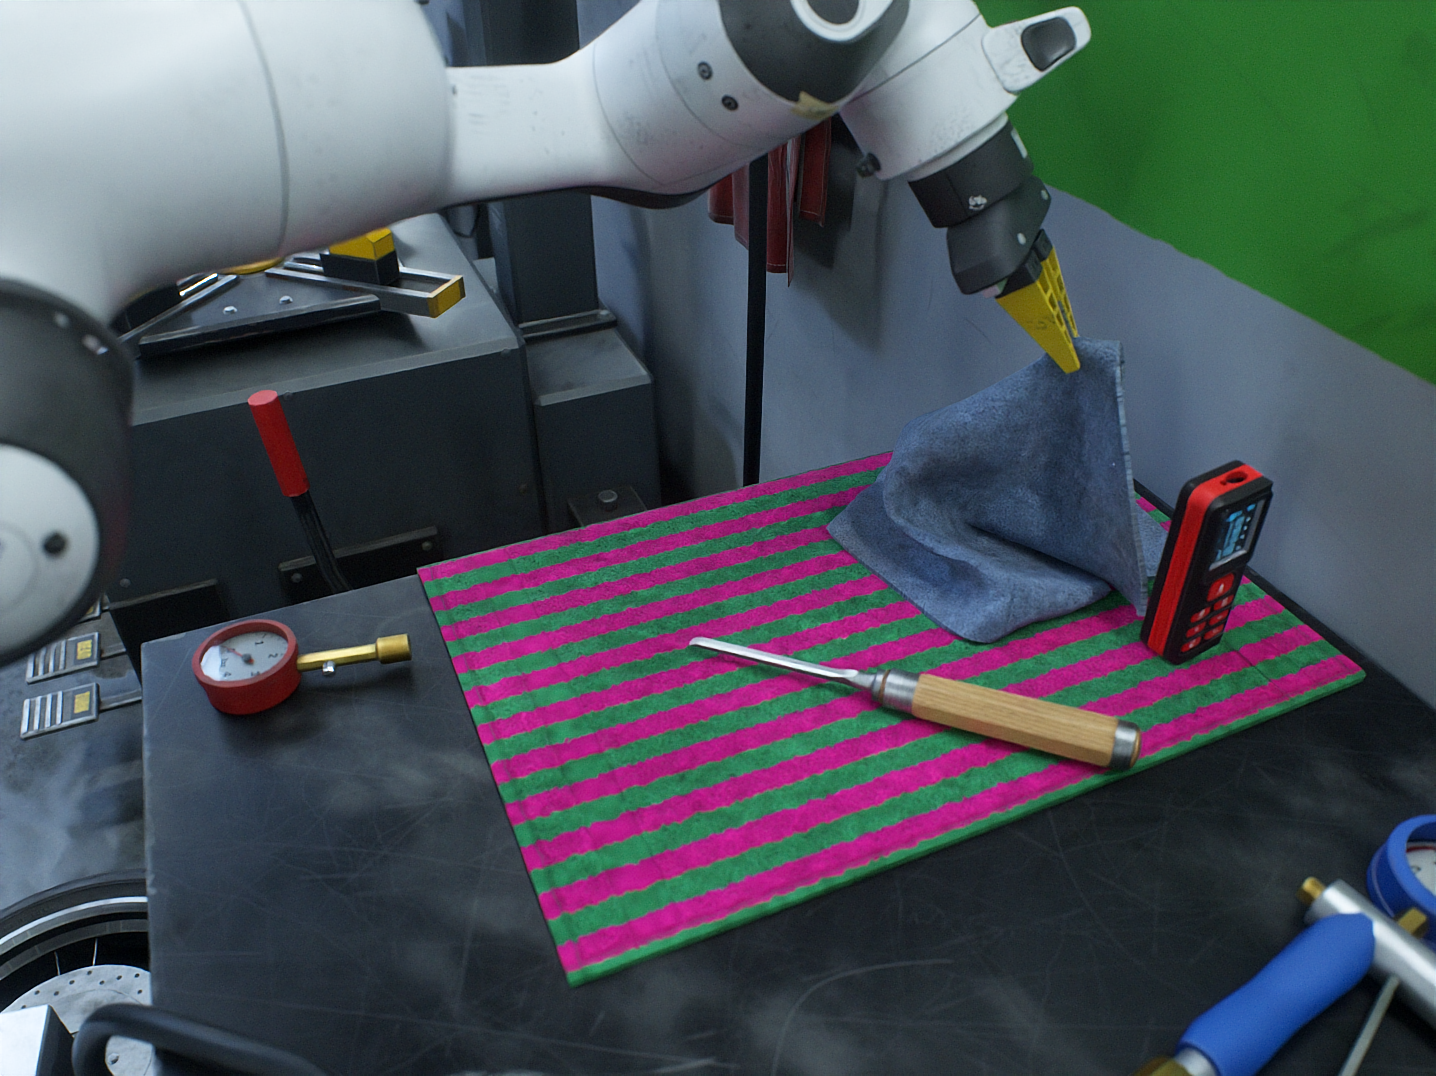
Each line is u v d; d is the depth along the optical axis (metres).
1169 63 0.694
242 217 0.358
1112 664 0.650
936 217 0.610
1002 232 0.581
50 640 0.331
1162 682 0.638
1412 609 0.627
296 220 0.374
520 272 1.638
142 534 1.408
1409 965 0.463
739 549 0.744
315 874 0.541
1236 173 0.668
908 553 0.732
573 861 0.542
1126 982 0.489
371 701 0.638
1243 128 0.654
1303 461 0.676
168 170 0.332
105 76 0.315
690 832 0.556
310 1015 0.480
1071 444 0.679
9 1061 0.585
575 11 1.469
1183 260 0.727
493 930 0.515
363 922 0.519
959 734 0.607
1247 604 0.693
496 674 0.649
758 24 0.477
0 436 0.291
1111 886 0.531
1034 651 0.660
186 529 1.429
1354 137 0.587
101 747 1.776
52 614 0.322
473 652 0.665
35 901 1.406
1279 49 0.616
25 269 0.322
